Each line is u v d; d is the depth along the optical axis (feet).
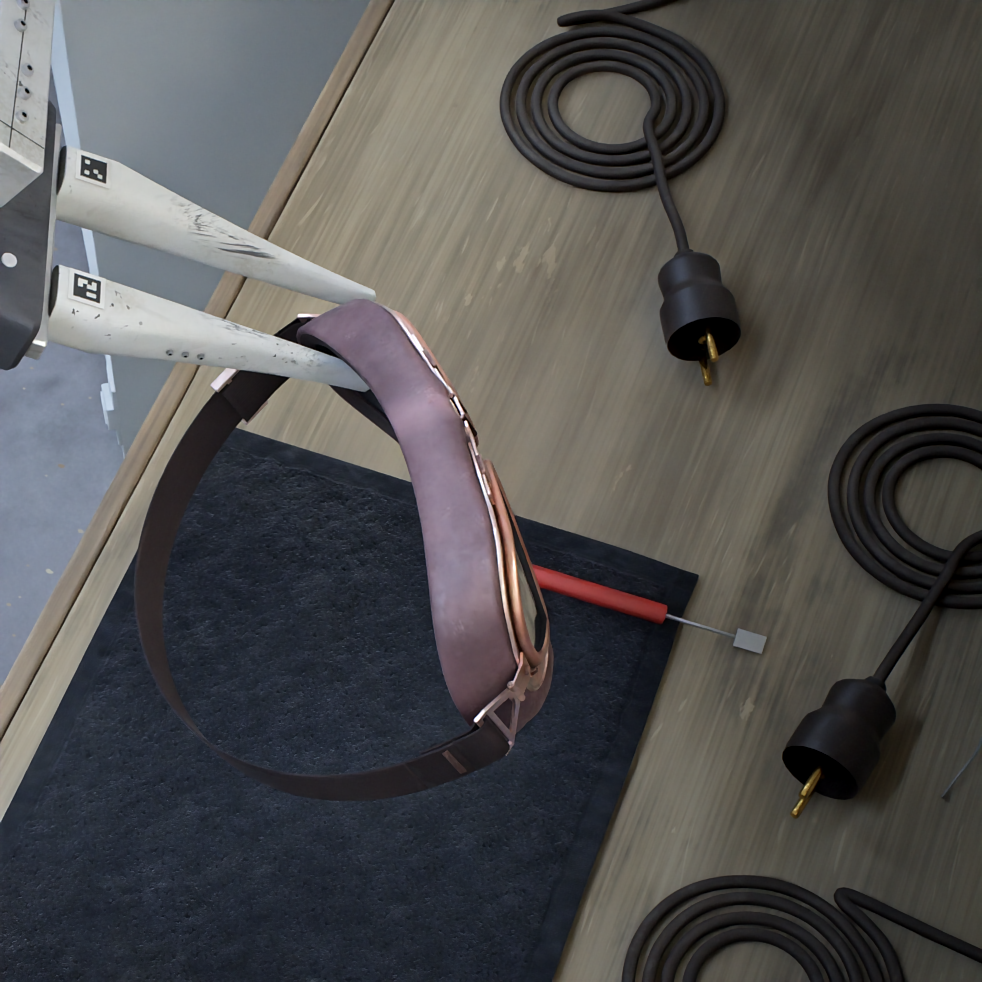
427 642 3.339
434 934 3.109
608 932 3.106
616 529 3.425
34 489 6.692
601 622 3.332
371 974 3.088
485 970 3.077
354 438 3.547
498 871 3.147
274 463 3.520
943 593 3.323
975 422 3.465
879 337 3.558
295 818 3.216
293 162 3.837
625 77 3.869
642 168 3.745
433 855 3.168
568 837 3.166
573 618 3.339
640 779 3.216
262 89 5.360
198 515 3.484
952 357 3.528
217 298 3.707
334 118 3.880
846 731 3.101
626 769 3.210
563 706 3.268
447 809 3.201
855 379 3.523
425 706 3.287
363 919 3.129
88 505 6.648
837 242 3.658
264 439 3.544
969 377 3.507
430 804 3.207
